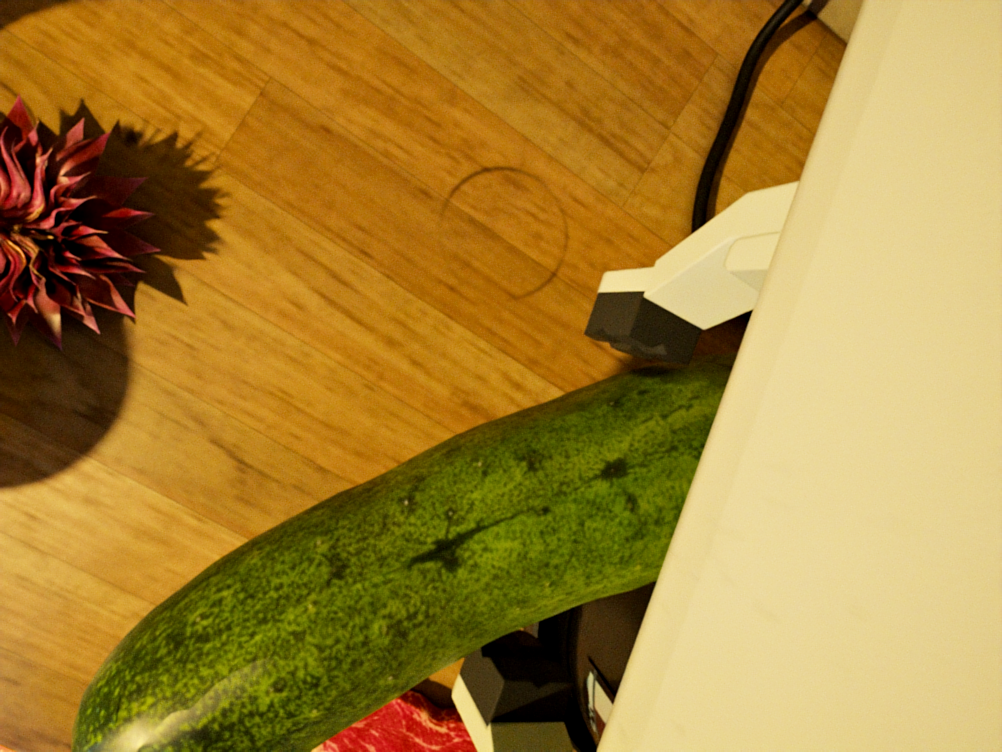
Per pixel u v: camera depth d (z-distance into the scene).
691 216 0.227
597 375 0.226
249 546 0.089
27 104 0.184
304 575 0.079
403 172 0.206
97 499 0.198
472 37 0.206
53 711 0.202
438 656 0.081
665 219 0.225
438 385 0.215
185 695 0.074
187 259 0.196
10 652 0.197
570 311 0.222
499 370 0.219
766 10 0.225
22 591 0.196
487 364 0.218
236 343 0.201
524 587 0.082
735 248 0.075
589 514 0.084
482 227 0.213
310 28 0.197
